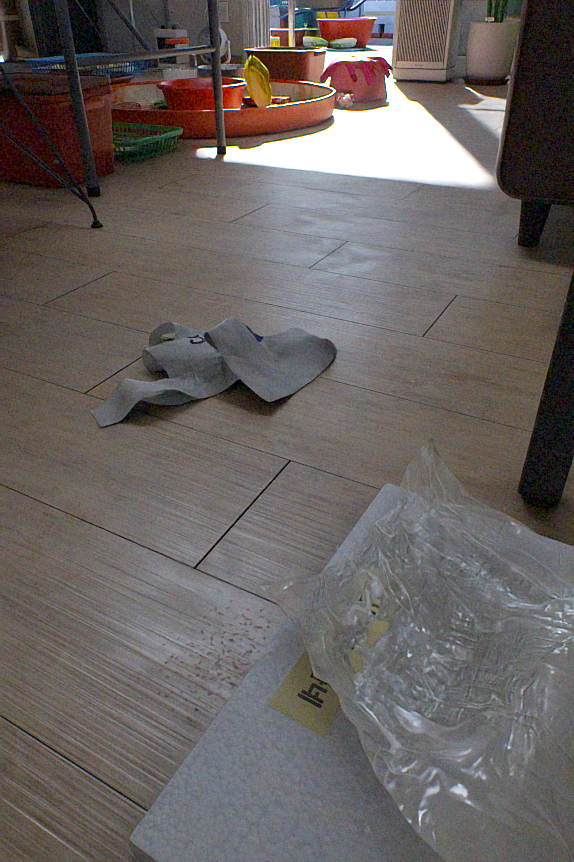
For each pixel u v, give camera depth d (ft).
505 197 5.207
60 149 5.417
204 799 1.215
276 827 1.173
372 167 6.182
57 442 2.374
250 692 1.402
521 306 3.371
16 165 5.650
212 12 6.055
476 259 3.983
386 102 10.031
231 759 1.279
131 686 1.525
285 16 23.528
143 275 3.811
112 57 5.138
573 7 3.274
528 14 3.425
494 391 2.648
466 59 11.873
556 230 4.459
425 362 2.865
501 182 3.910
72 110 5.352
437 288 3.592
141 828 1.174
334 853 1.136
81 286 3.677
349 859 1.128
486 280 3.686
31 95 5.126
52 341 3.081
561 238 4.311
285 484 2.154
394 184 5.609
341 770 1.258
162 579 1.806
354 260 3.991
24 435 2.414
